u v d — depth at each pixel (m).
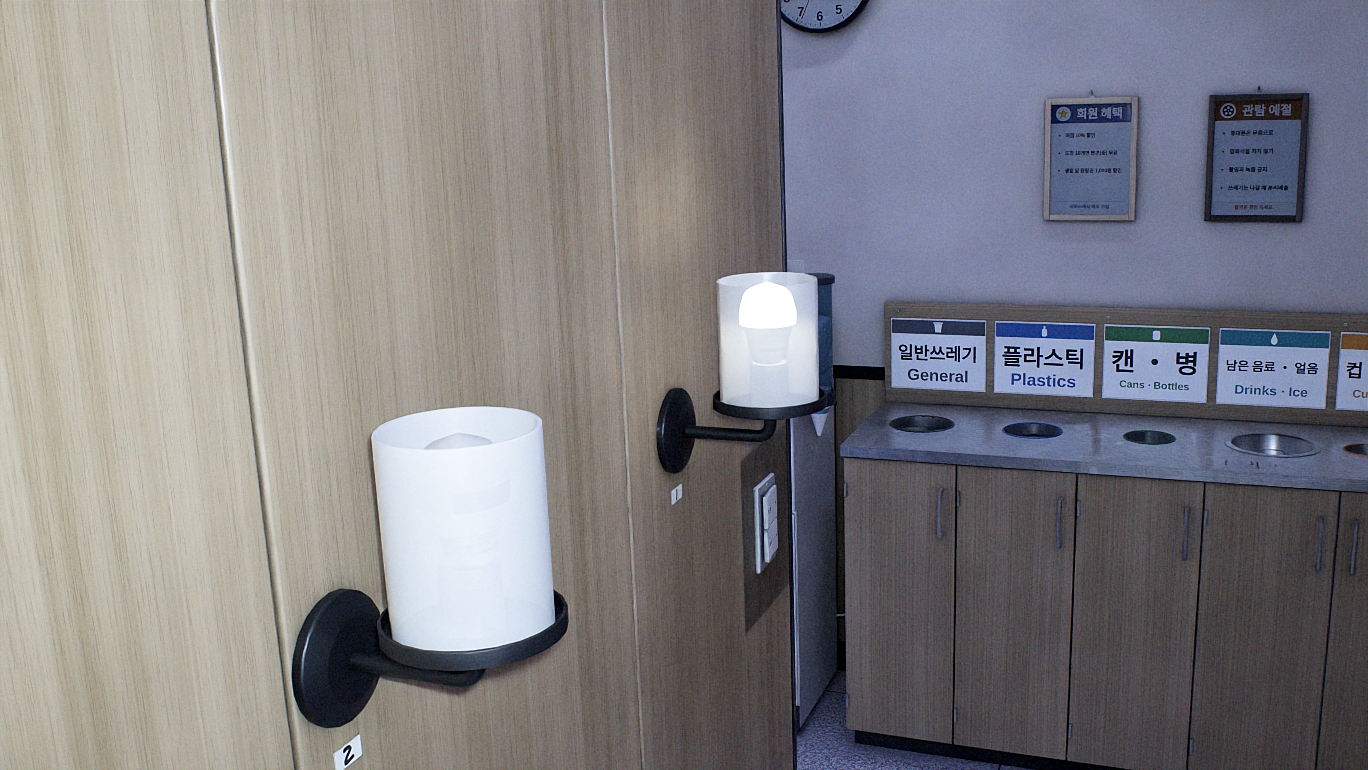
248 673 0.810
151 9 0.708
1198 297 3.461
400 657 0.795
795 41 3.720
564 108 1.172
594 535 1.275
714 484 1.586
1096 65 3.428
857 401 3.893
